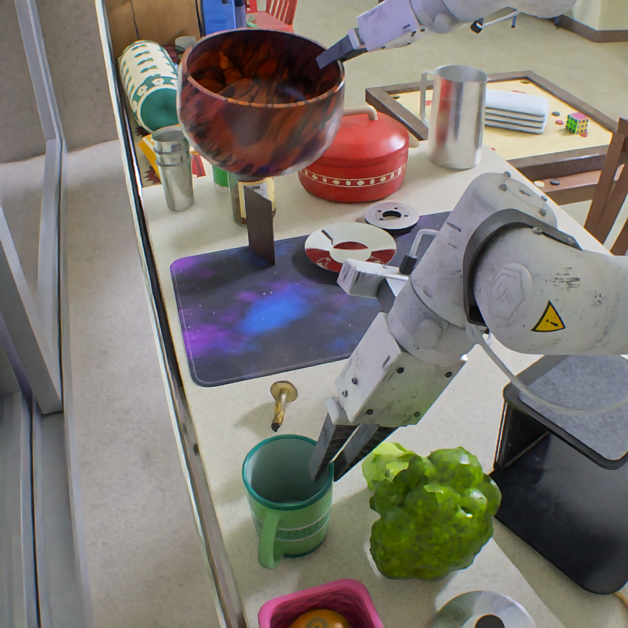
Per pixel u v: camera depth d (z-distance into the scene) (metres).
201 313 0.990
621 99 3.599
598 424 0.602
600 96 3.625
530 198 0.462
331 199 1.222
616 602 0.605
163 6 2.983
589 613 0.599
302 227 1.168
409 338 0.516
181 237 1.158
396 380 0.538
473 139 1.283
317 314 0.980
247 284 1.042
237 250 1.117
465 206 0.465
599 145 2.025
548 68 3.995
